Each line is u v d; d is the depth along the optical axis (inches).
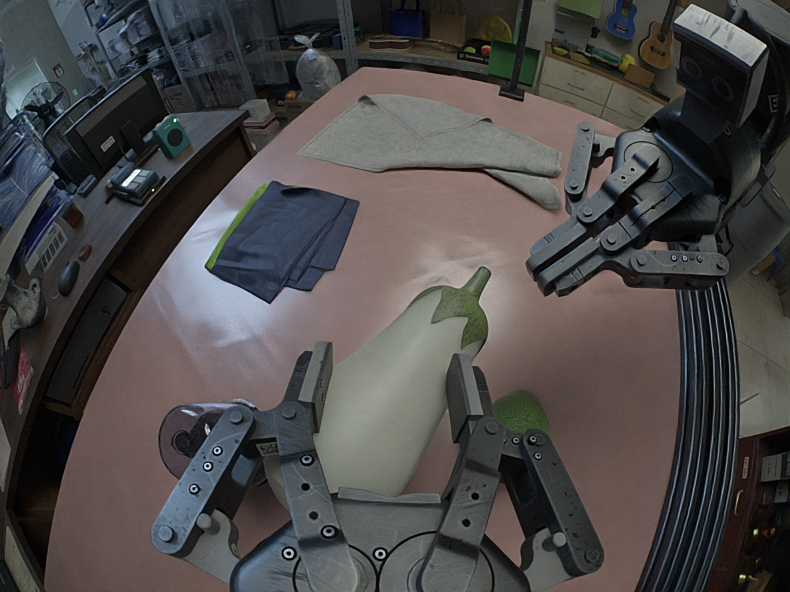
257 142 76.30
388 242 14.12
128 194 22.12
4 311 17.64
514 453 3.64
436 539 2.32
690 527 5.42
